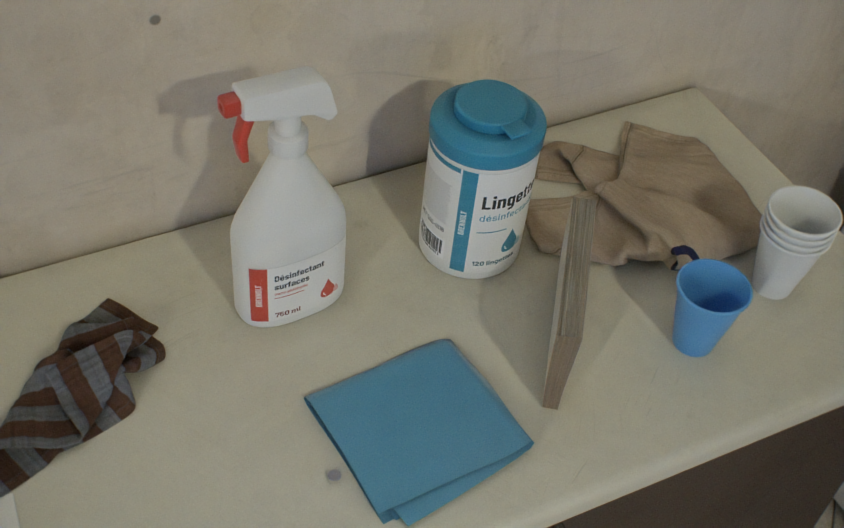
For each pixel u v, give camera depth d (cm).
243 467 99.6
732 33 136.6
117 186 111.1
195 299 112.0
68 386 102.0
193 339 108.7
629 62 132.0
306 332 110.2
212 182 116.3
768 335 113.8
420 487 98.4
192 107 108.3
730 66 141.1
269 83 92.2
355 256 117.3
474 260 113.8
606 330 112.8
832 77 152.8
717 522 126.0
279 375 106.5
